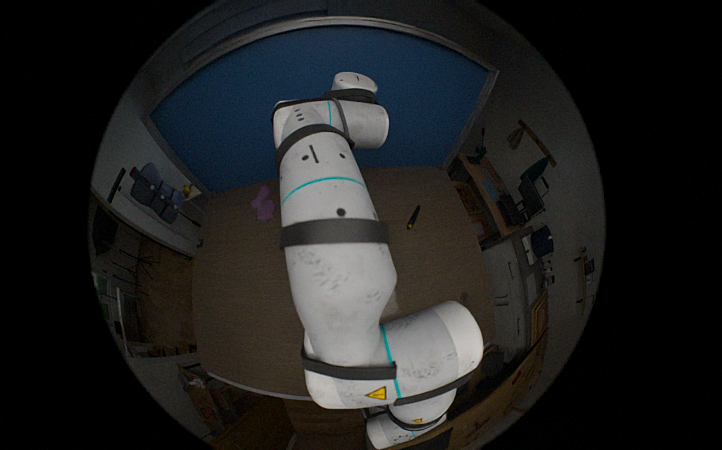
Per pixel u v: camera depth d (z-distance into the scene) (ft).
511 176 3.266
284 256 2.421
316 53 1.099
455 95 1.593
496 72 0.793
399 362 0.304
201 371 2.042
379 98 1.817
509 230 2.869
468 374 0.243
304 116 0.577
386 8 1.042
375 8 1.088
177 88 0.638
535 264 2.121
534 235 2.077
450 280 2.226
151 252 4.850
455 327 0.323
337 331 0.333
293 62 1.156
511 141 2.739
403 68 1.328
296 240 0.379
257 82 1.269
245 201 2.891
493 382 1.845
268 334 1.865
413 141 2.635
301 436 1.852
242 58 0.852
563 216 1.264
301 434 1.929
